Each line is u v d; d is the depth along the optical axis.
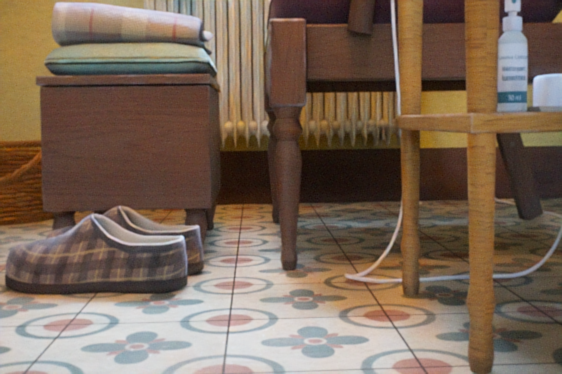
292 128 1.219
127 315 0.969
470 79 0.717
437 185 2.264
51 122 1.328
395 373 0.734
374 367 0.752
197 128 1.342
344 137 2.242
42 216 1.909
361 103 2.149
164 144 1.340
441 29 1.243
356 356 0.788
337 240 1.545
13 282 1.109
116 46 1.340
